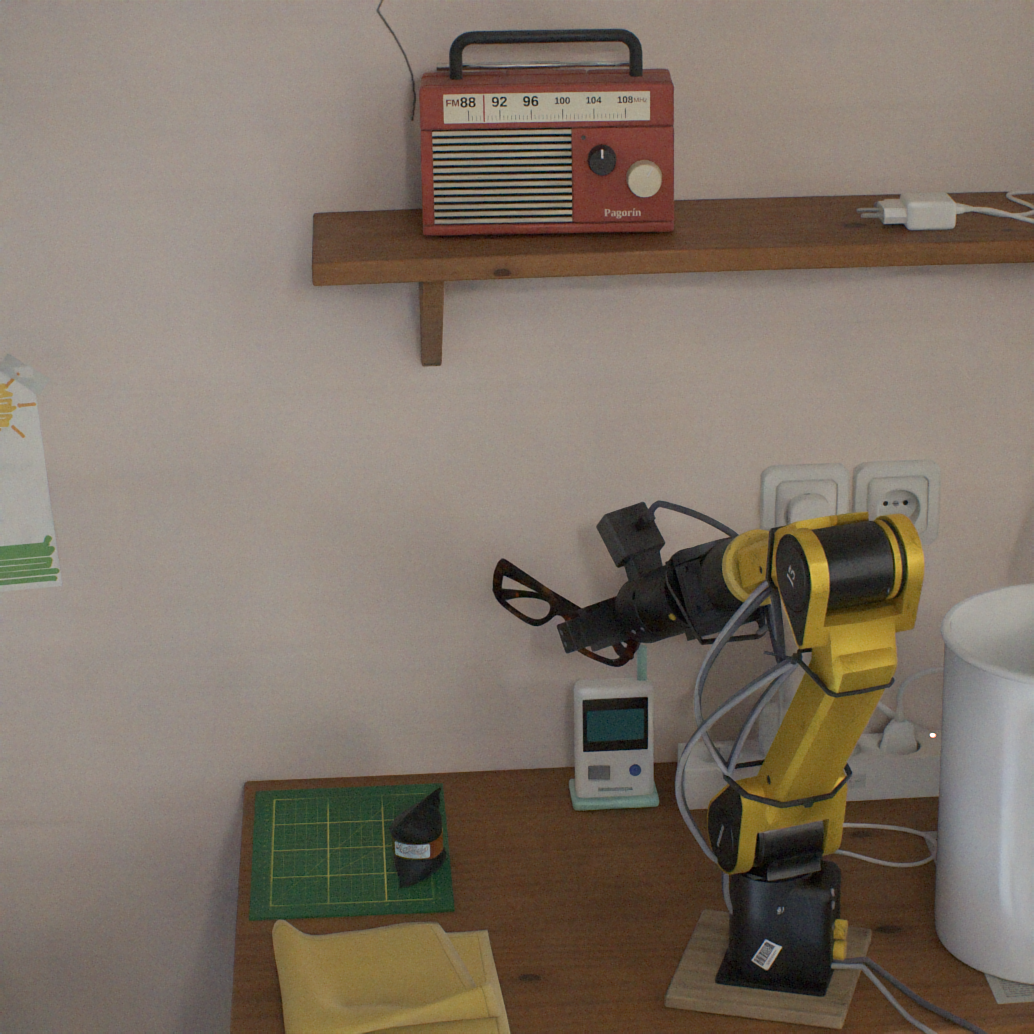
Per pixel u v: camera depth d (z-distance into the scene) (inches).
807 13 87.49
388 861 89.96
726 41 87.66
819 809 79.01
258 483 92.21
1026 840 79.43
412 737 96.12
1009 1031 79.34
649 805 93.49
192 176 88.12
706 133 88.76
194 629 94.03
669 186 84.26
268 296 89.80
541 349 91.14
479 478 92.69
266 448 91.77
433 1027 79.76
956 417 93.05
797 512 92.32
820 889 79.87
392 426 91.78
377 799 94.39
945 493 94.06
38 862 96.98
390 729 95.95
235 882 97.80
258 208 88.67
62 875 97.24
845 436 93.03
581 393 91.81
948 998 80.87
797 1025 79.66
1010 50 88.38
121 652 94.16
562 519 93.45
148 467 91.73
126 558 92.89
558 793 94.82
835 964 81.08
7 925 97.86
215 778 96.20
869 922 85.50
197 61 86.73
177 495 92.17
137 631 93.91
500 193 84.42
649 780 93.55
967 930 81.98
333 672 94.99
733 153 89.07
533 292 90.38
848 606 72.71
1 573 92.74
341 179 88.51
